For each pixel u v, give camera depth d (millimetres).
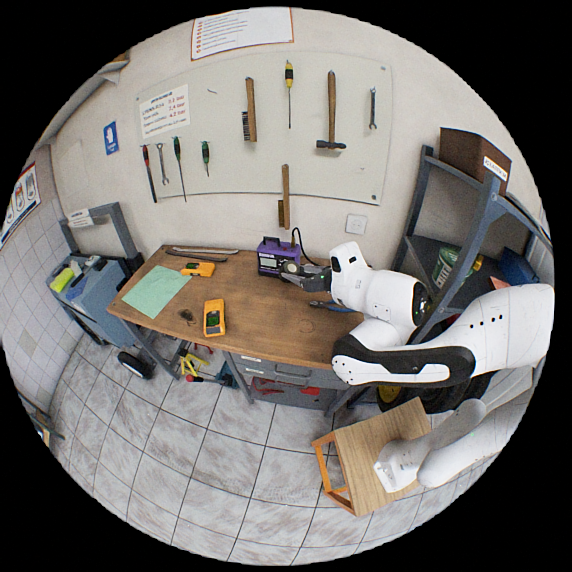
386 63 307
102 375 1291
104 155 751
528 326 83
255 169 745
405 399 783
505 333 117
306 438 1065
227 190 832
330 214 829
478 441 139
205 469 888
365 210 775
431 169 560
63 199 1024
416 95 367
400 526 345
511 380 526
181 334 683
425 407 872
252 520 617
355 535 421
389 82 366
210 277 902
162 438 1008
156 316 740
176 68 423
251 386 1192
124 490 571
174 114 593
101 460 702
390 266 924
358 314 728
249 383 1367
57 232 1121
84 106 435
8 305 491
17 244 584
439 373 182
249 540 466
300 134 613
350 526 509
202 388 1327
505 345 115
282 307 767
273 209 873
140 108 553
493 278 506
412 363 213
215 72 451
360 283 344
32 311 862
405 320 274
